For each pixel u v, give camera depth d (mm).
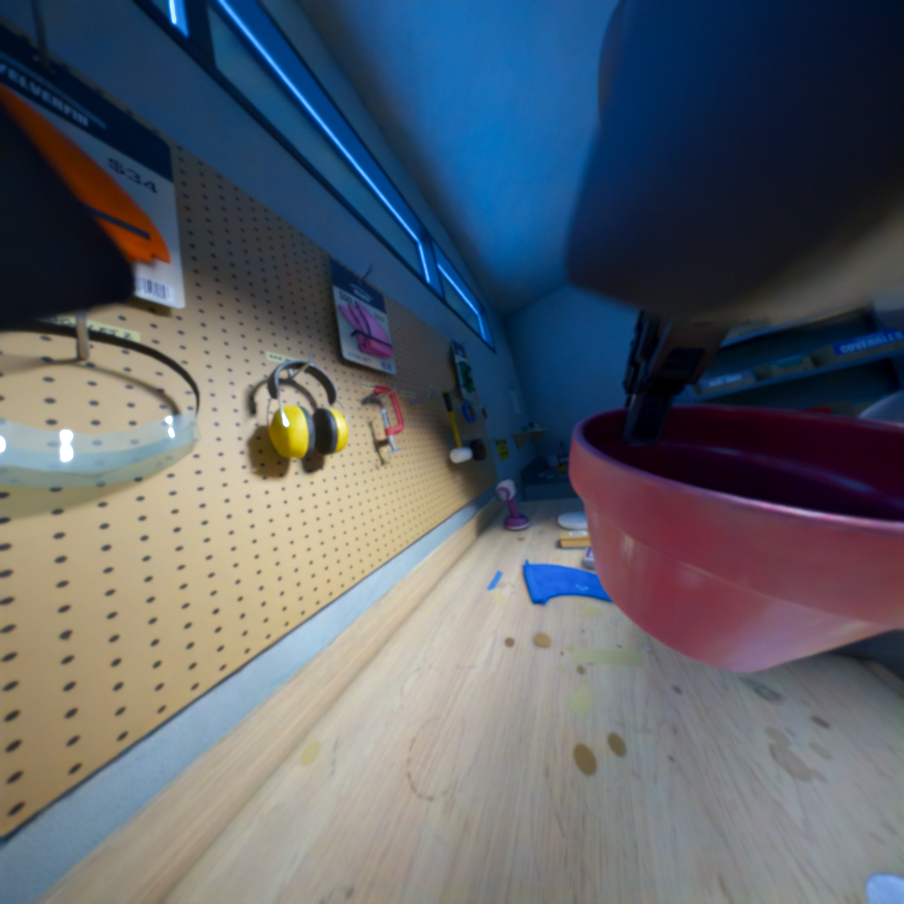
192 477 302
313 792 270
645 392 156
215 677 279
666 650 341
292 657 364
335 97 870
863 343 1516
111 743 216
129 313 289
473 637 443
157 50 406
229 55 719
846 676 268
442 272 1694
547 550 712
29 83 247
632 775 230
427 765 272
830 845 175
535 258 2232
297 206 589
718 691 280
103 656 223
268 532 357
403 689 371
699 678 298
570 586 514
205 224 384
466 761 268
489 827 218
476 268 2193
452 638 452
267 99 814
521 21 951
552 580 548
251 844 240
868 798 190
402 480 645
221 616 295
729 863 176
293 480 405
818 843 176
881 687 253
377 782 267
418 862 207
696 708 269
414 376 831
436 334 1088
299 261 526
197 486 304
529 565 634
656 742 249
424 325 1001
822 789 199
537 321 2949
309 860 222
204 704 281
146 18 403
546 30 986
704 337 118
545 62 1070
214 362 350
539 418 2993
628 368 204
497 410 1803
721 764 224
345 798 259
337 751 306
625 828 201
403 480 649
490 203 1636
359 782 270
